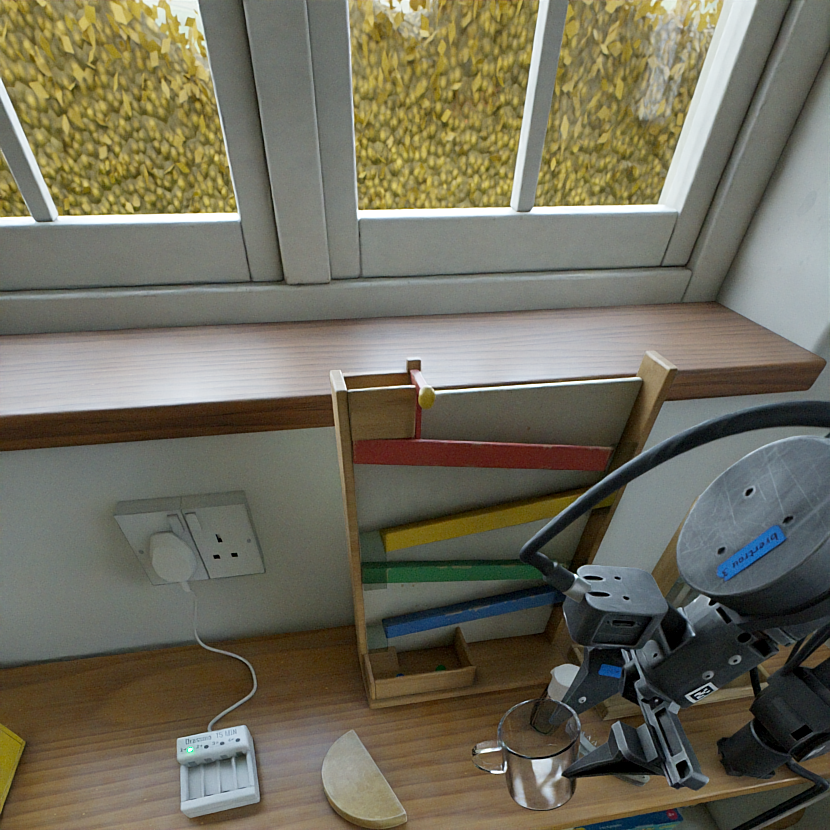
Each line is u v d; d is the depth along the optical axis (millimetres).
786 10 411
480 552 489
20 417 375
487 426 381
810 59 427
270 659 609
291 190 433
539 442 401
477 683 575
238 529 487
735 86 442
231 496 472
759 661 246
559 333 498
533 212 493
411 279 508
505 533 475
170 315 489
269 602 611
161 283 480
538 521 470
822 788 526
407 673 583
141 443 427
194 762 495
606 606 227
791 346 485
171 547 467
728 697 575
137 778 508
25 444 391
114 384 408
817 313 470
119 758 522
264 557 552
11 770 499
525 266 524
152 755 525
